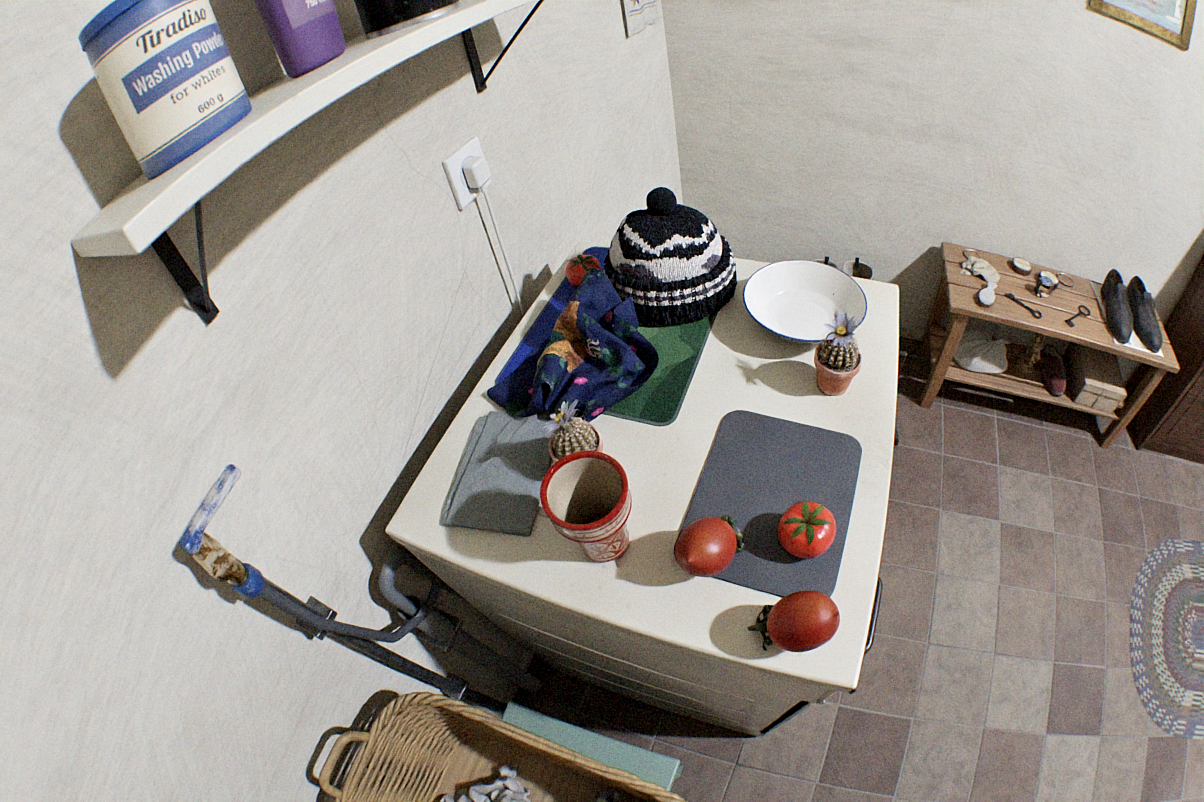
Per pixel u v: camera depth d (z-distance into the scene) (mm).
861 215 1521
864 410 613
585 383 655
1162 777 654
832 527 483
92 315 288
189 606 411
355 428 635
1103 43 757
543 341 766
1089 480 1296
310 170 479
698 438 623
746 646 462
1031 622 1087
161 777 339
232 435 458
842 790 948
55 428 264
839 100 1265
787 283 748
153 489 370
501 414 679
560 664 1041
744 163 1546
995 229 1337
